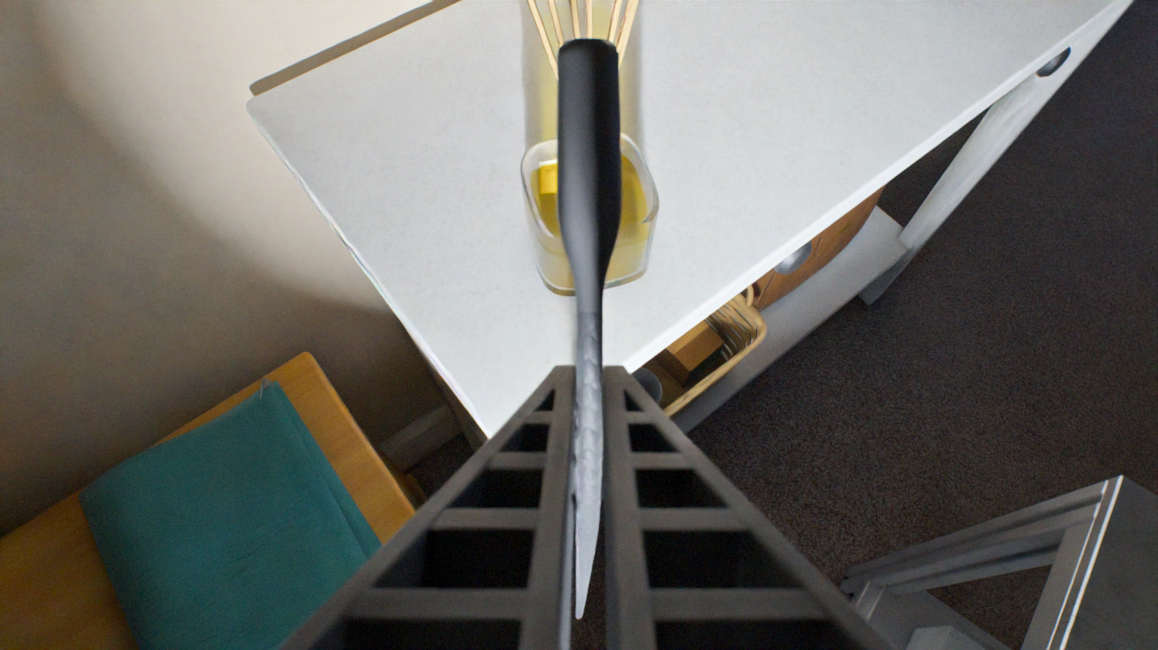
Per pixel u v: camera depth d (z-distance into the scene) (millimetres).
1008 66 482
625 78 464
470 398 349
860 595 932
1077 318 1310
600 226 106
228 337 635
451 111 445
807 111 454
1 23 345
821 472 1150
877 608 909
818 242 939
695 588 72
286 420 604
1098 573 487
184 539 541
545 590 58
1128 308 1325
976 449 1176
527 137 436
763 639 56
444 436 1132
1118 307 1325
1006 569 671
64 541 564
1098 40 746
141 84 414
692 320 383
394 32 481
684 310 377
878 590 931
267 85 471
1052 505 594
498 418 344
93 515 553
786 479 1143
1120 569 489
